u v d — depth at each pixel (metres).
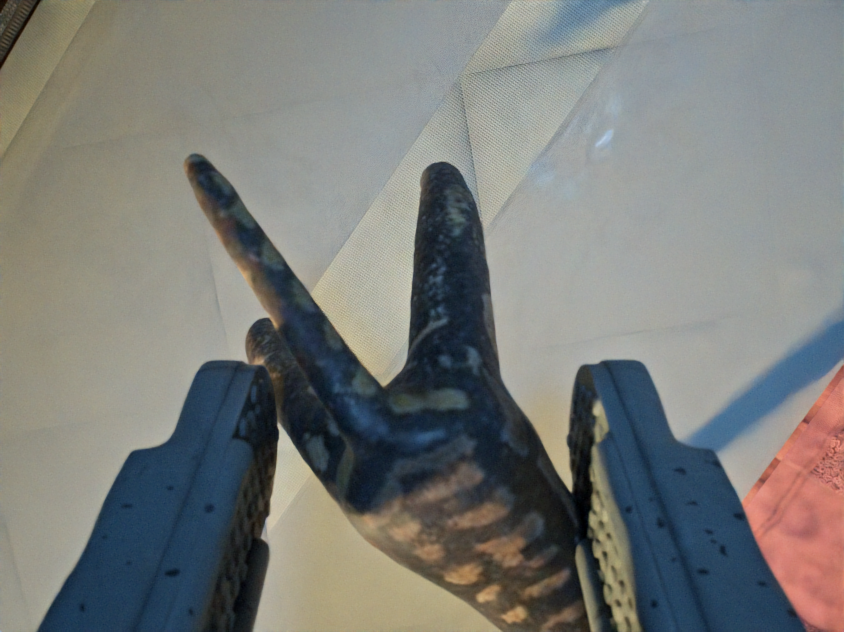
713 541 0.086
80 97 0.220
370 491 0.107
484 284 0.129
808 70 0.212
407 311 0.225
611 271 0.222
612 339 0.224
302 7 0.214
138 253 0.226
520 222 0.221
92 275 0.227
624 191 0.218
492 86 0.216
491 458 0.107
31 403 0.233
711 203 0.218
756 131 0.215
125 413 0.233
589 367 0.119
